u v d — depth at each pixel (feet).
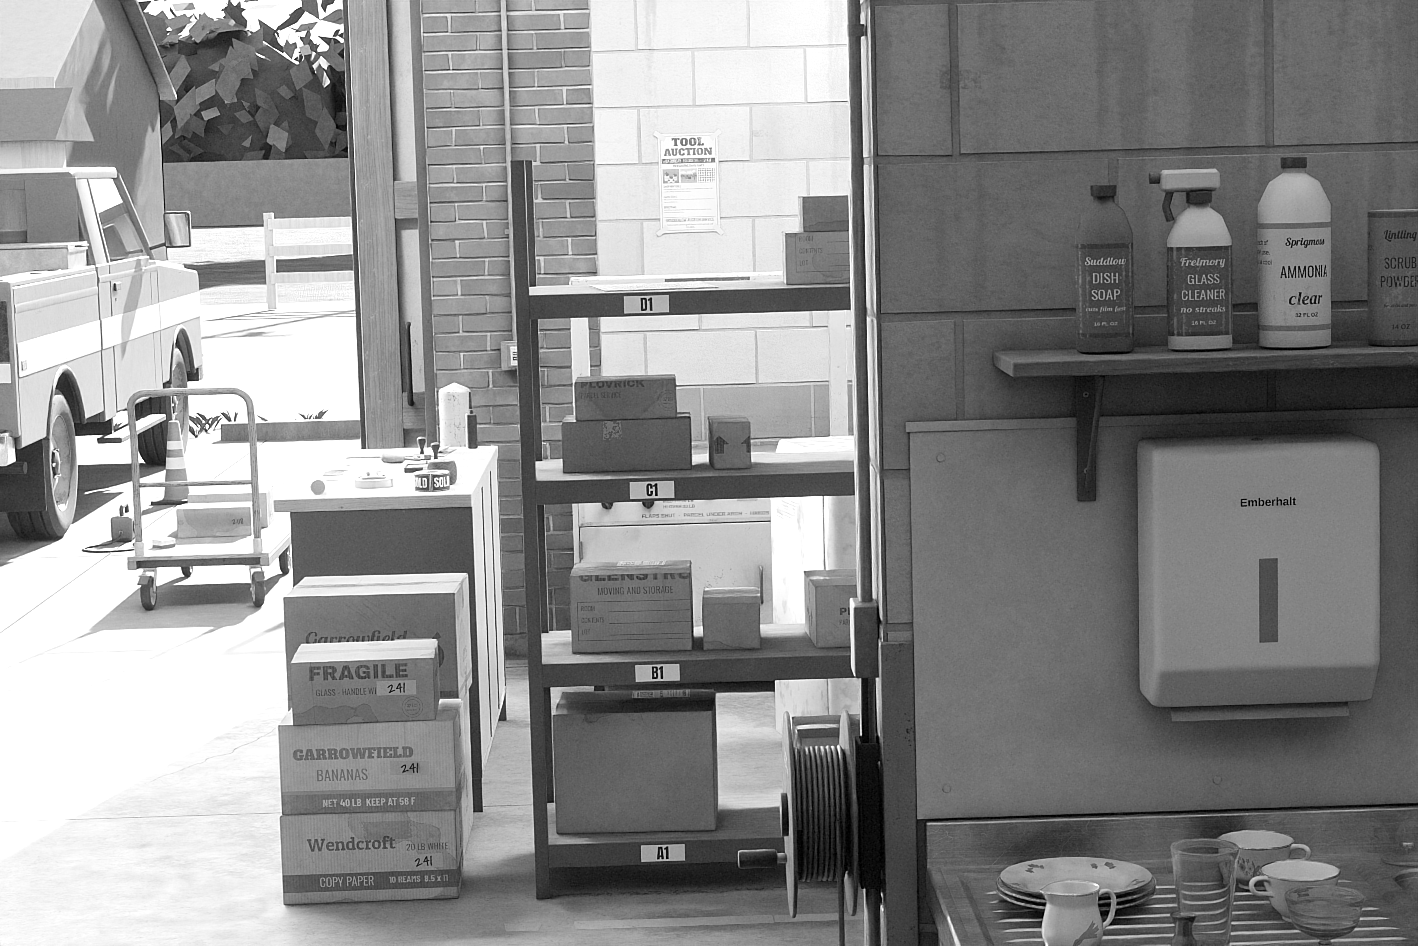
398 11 34.791
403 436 35.271
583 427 23.340
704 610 23.443
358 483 26.770
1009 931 11.250
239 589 41.076
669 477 22.898
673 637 23.491
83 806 27.166
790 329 33.833
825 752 12.456
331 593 24.568
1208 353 11.496
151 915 23.091
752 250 33.713
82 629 37.823
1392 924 11.202
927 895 12.200
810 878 12.432
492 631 28.855
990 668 12.158
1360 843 12.237
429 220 33.587
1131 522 12.101
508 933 22.257
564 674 23.060
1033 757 12.208
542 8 33.316
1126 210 11.963
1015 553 12.104
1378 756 12.245
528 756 28.910
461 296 33.699
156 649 36.064
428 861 23.306
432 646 23.655
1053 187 11.945
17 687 33.632
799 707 28.351
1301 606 11.724
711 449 23.500
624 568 23.755
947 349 12.013
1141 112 11.915
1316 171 11.965
